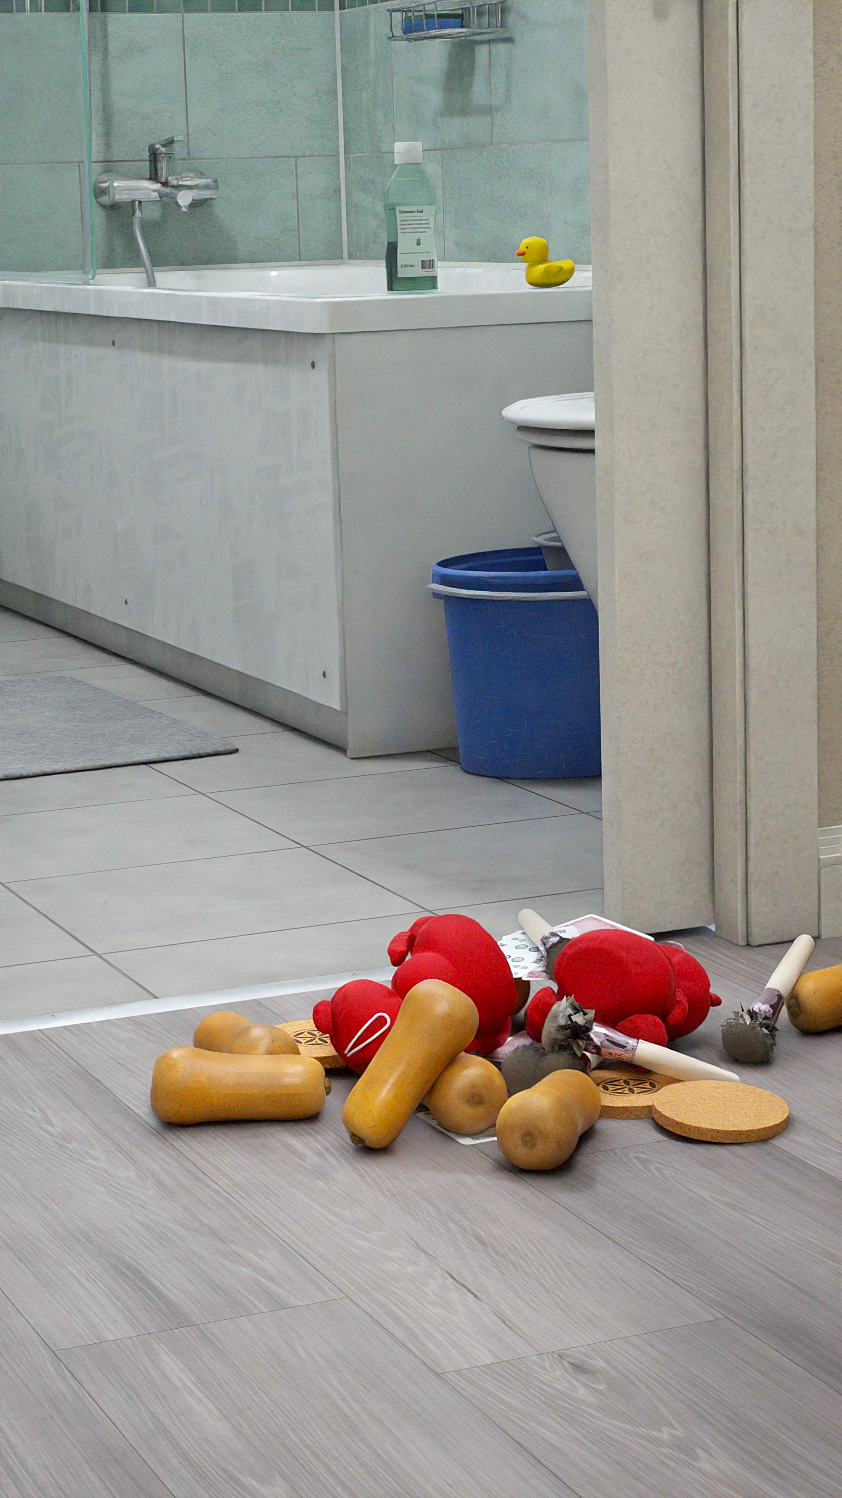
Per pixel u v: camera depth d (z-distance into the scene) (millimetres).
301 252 5344
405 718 3699
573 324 3705
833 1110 2231
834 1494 1580
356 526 3633
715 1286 1883
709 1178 2088
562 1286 1891
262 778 3572
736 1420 1678
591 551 3170
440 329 3636
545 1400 1714
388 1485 1608
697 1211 2021
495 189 4771
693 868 2747
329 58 5308
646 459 2662
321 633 3694
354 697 3667
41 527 4802
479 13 4760
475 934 2340
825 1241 1957
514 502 3711
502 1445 1655
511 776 3519
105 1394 1743
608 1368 1758
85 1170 2147
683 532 2688
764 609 2660
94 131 5160
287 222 5324
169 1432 1686
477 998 2326
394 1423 1689
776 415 2634
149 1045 2459
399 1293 1888
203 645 4116
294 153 5310
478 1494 1594
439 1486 1605
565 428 3087
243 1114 2231
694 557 2696
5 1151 2195
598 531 2691
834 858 2729
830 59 2615
